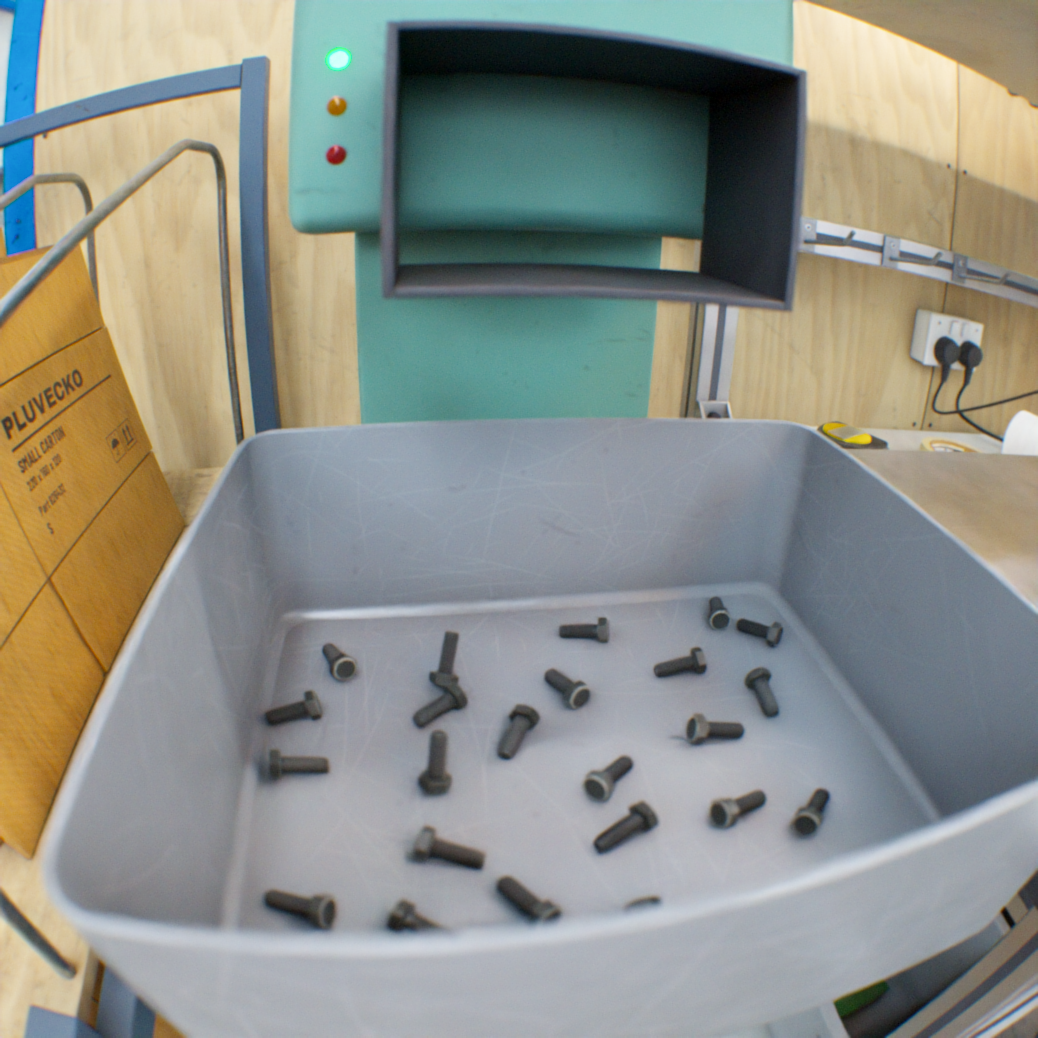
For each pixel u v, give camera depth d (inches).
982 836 5.01
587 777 10.71
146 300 25.46
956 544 9.74
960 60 19.32
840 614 13.50
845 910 5.00
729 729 11.86
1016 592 8.28
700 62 8.03
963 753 9.27
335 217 11.12
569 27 7.12
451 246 17.09
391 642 14.53
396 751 11.66
